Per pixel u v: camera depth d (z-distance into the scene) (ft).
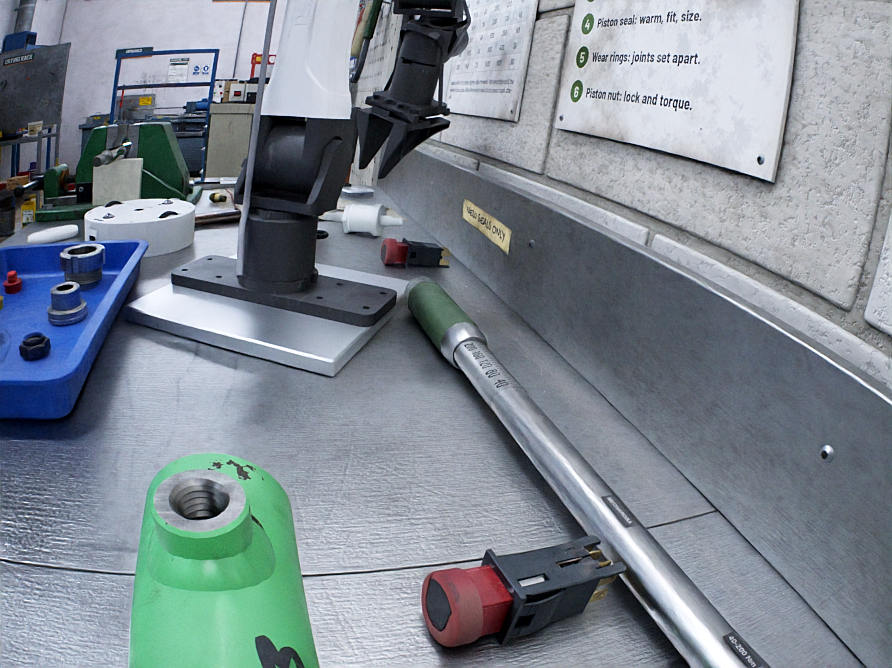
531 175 2.032
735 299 0.938
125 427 0.876
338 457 0.942
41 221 2.081
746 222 1.069
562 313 1.501
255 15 20.366
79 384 0.905
